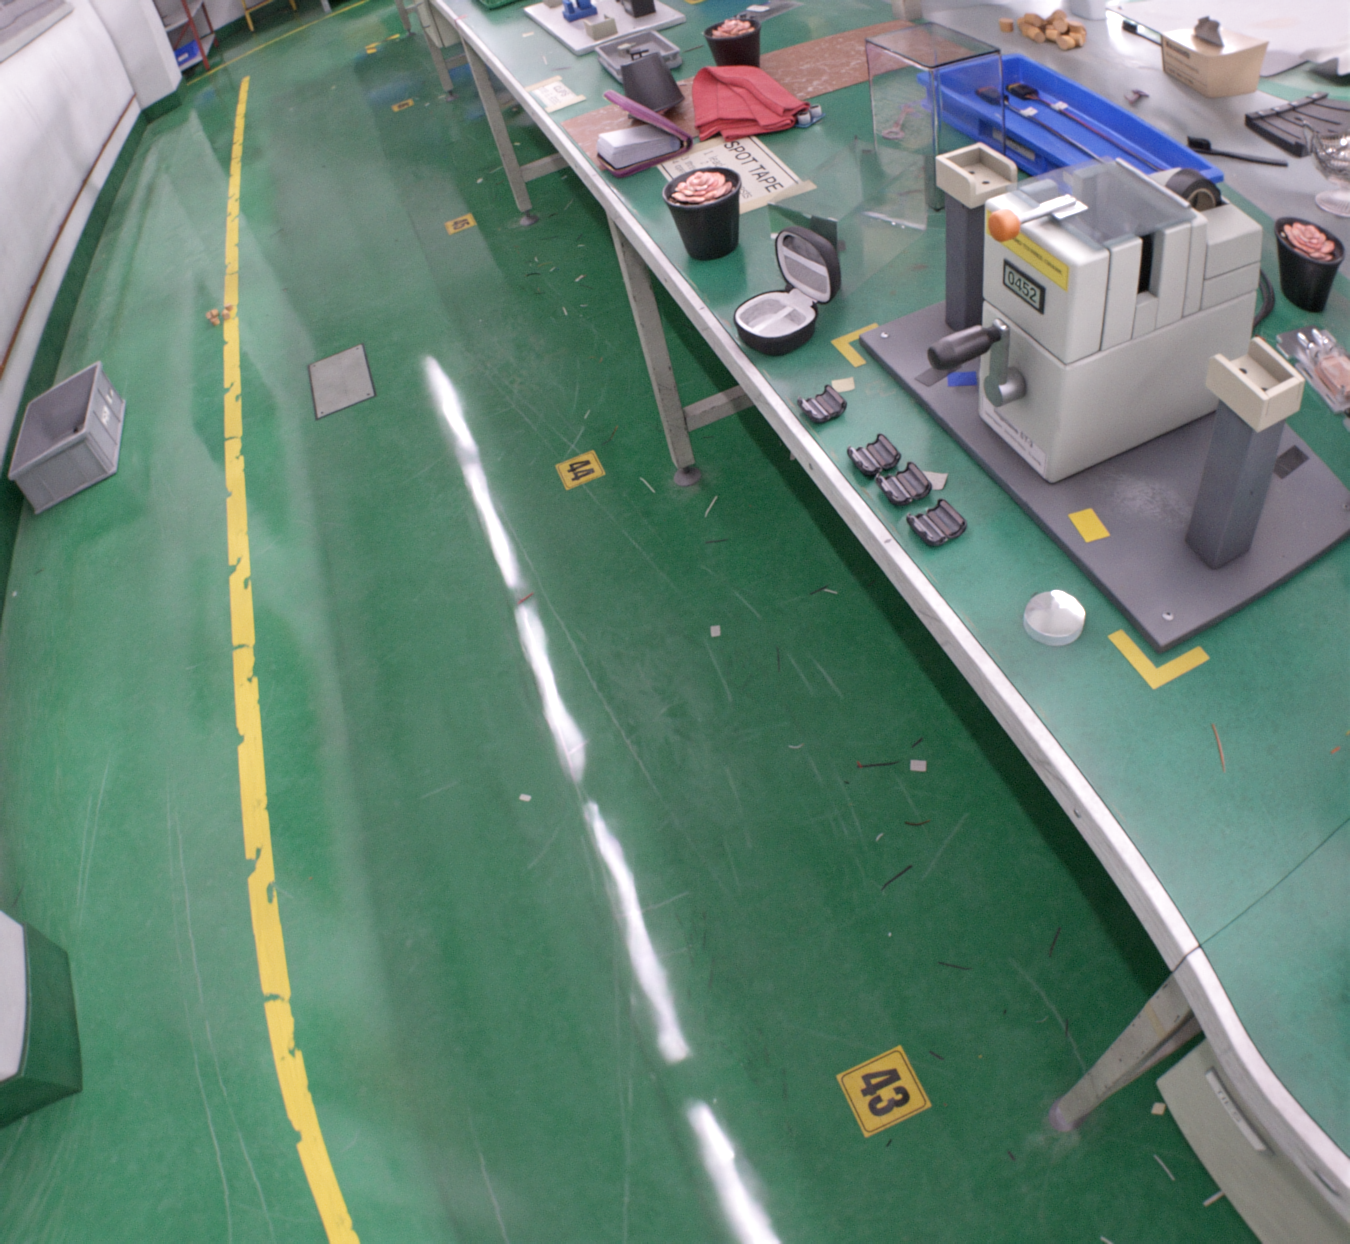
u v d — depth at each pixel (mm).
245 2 6623
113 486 2492
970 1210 1024
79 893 1626
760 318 965
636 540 1931
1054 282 608
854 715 1556
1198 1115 629
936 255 984
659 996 1323
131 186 4393
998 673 641
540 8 1863
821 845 1421
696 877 1429
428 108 3888
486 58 1780
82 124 3946
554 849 1510
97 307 3381
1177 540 666
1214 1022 461
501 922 1446
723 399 1904
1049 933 1262
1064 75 1245
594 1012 1327
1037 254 613
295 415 2509
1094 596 666
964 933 1291
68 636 2120
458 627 1874
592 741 1630
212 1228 1157
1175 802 554
